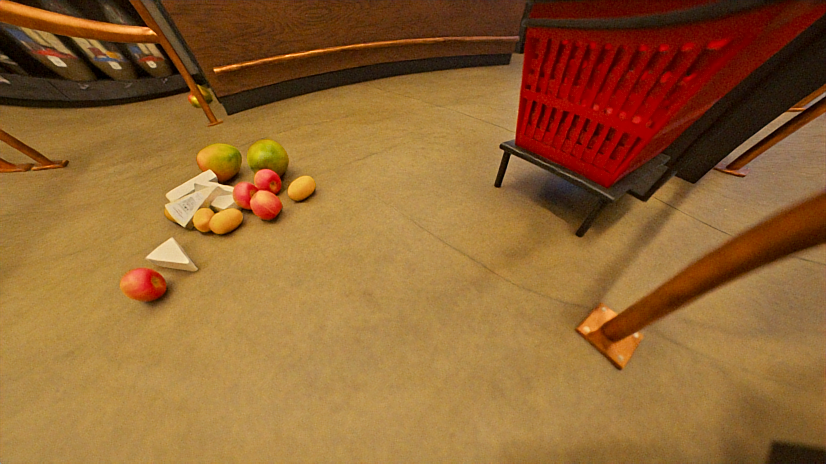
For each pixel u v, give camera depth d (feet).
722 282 0.659
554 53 1.106
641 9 0.817
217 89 3.631
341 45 4.226
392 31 4.516
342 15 3.865
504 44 6.193
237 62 3.534
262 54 3.650
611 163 1.254
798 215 0.509
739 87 1.775
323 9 3.661
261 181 1.885
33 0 5.051
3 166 2.813
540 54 1.159
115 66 5.357
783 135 2.117
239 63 3.465
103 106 5.626
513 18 5.727
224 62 3.439
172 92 6.154
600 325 1.211
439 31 5.017
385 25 4.361
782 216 0.528
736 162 2.349
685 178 2.261
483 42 5.814
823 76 1.606
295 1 3.405
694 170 2.171
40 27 2.463
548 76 1.207
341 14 3.846
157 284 1.370
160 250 1.546
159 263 1.543
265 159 1.910
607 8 0.878
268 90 4.126
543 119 1.426
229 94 3.785
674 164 1.117
